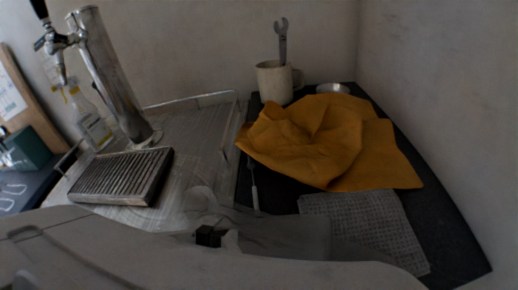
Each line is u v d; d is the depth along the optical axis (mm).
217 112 541
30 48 434
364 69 484
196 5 434
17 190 546
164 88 598
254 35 493
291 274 60
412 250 175
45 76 523
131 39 481
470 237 161
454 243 165
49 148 717
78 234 61
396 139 333
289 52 523
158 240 75
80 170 435
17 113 561
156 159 378
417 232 194
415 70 274
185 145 437
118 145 502
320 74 563
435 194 225
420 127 287
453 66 187
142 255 60
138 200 296
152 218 286
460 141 196
